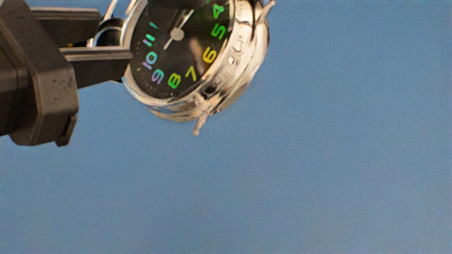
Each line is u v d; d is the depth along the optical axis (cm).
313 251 65.1
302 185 69.3
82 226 67.3
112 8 50.6
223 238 66.2
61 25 38.7
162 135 73.4
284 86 76.8
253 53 40.6
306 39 80.8
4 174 71.1
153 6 41.0
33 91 31.8
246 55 40.6
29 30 33.7
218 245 65.8
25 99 32.6
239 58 40.5
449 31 81.1
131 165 71.3
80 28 40.1
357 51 79.5
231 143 72.6
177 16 40.2
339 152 71.5
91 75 37.8
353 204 67.9
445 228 65.9
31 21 34.3
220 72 40.0
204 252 65.4
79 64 36.3
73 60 35.7
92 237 66.6
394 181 69.3
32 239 66.6
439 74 77.2
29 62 31.9
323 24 82.2
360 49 79.7
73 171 71.1
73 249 65.9
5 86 31.1
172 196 69.0
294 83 77.0
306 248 65.3
